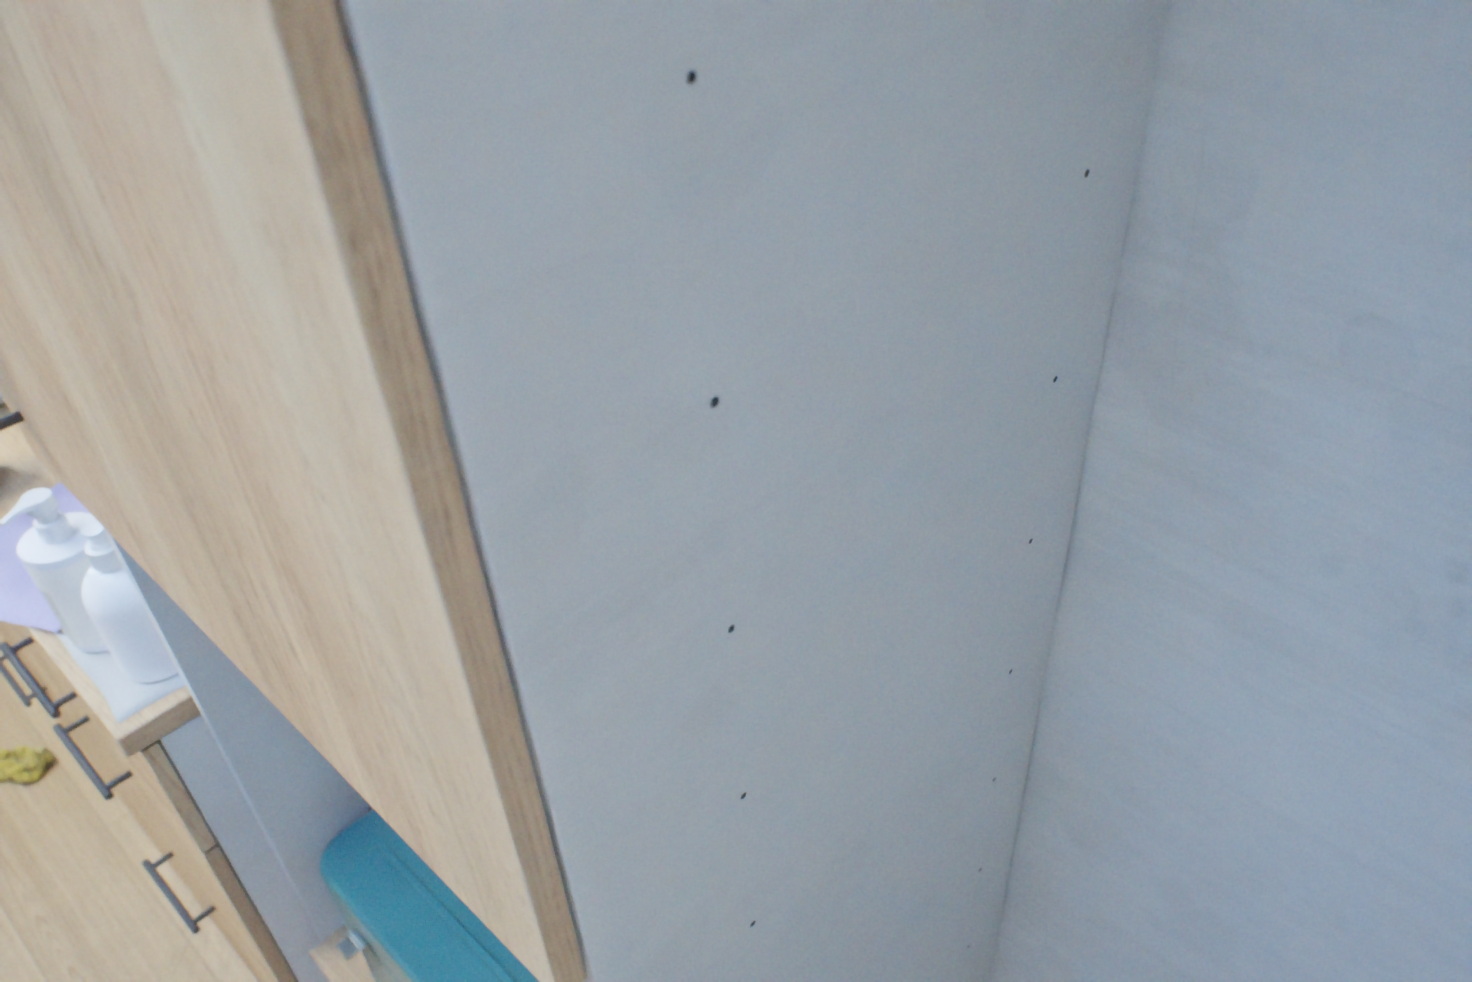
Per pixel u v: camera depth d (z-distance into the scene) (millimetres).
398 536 397
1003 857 1051
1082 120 577
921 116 477
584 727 488
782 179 431
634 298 401
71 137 435
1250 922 892
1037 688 913
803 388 499
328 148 299
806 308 476
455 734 469
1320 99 564
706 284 425
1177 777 870
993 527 713
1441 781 708
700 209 406
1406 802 734
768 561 539
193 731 1183
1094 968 1074
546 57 333
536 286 366
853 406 535
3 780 2226
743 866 660
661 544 473
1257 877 862
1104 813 952
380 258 324
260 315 384
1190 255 652
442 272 338
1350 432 638
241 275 378
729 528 503
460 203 333
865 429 552
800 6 399
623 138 366
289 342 377
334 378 364
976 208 539
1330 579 692
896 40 444
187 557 691
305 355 373
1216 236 636
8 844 2122
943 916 992
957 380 598
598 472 426
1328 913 829
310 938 1445
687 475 465
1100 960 1061
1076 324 675
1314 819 795
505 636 431
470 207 336
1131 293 691
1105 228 648
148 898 2026
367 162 308
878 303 513
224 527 581
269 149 313
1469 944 754
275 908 1378
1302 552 697
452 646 415
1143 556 786
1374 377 613
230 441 491
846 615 620
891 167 477
